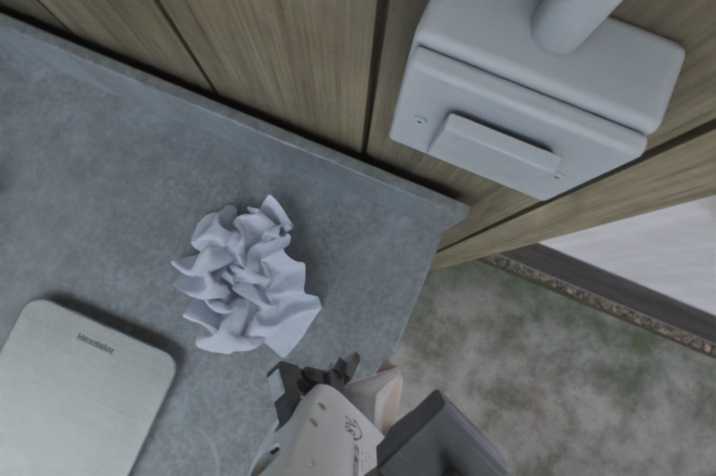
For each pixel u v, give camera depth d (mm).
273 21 287
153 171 549
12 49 547
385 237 541
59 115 556
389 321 528
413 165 441
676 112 215
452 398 1338
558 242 995
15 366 502
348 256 537
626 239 812
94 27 434
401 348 1355
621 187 310
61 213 541
